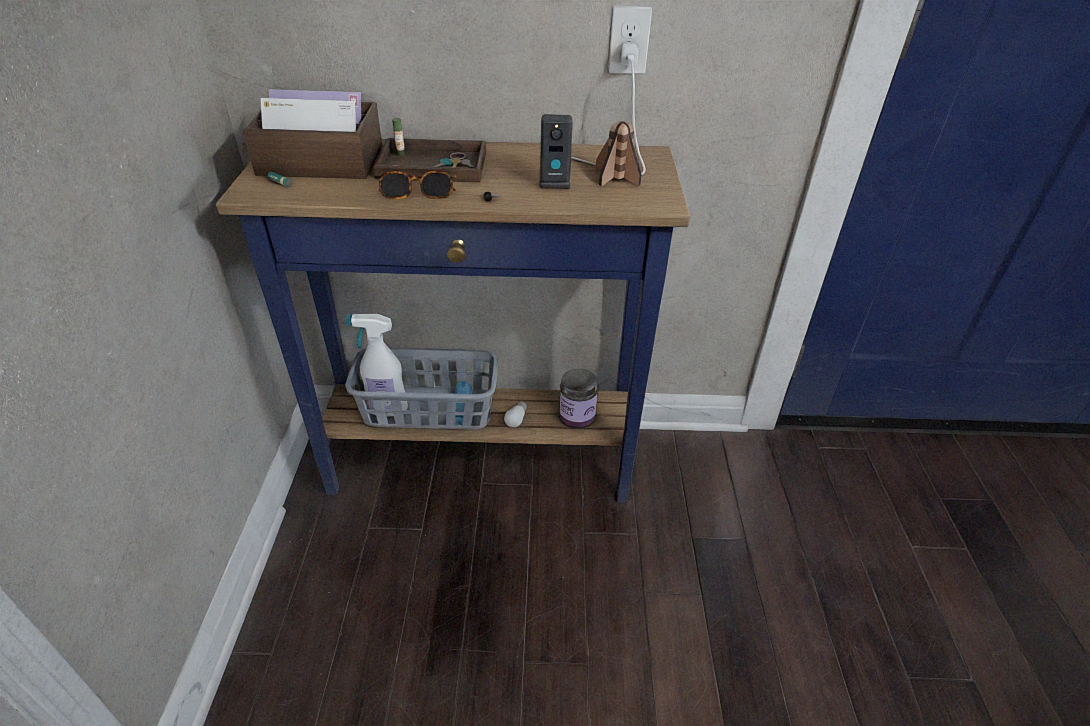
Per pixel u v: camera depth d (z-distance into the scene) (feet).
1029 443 6.159
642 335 4.436
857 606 4.908
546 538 5.288
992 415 6.125
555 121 3.773
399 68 4.301
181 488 4.045
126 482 3.520
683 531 5.362
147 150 3.629
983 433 6.235
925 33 4.123
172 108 3.856
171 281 3.879
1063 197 4.784
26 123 2.811
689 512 5.502
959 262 5.167
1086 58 4.239
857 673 4.543
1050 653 4.684
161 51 3.742
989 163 4.670
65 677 3.053
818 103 4.393
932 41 4.151
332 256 4.106
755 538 5.326
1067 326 5.529
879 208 4.854
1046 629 4.815
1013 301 5.343
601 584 4.996
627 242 4.005
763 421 6.151
